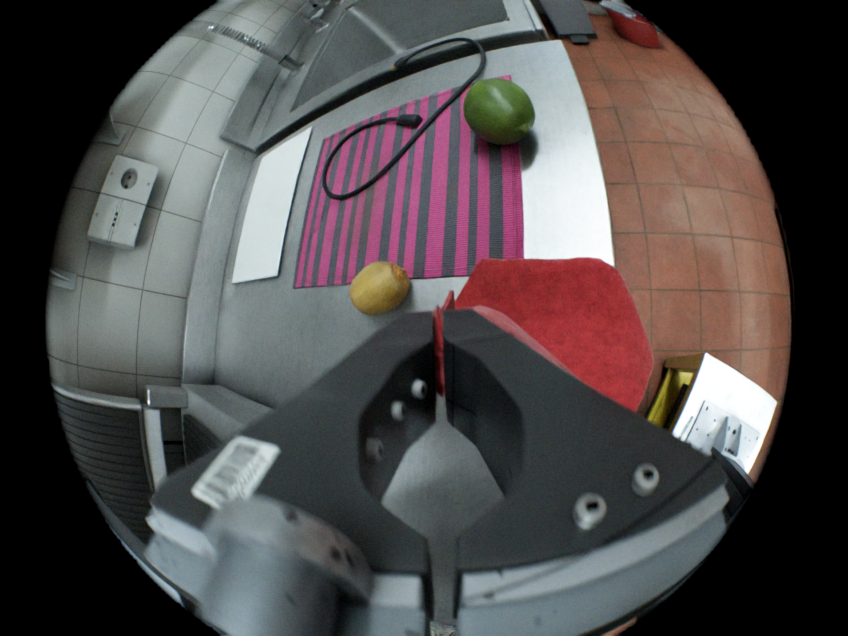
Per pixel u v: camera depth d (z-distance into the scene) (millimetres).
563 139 243
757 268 606
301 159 450
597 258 214
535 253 249
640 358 197
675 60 700
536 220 251
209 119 477
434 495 266
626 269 937
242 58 491
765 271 574
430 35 715
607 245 218
